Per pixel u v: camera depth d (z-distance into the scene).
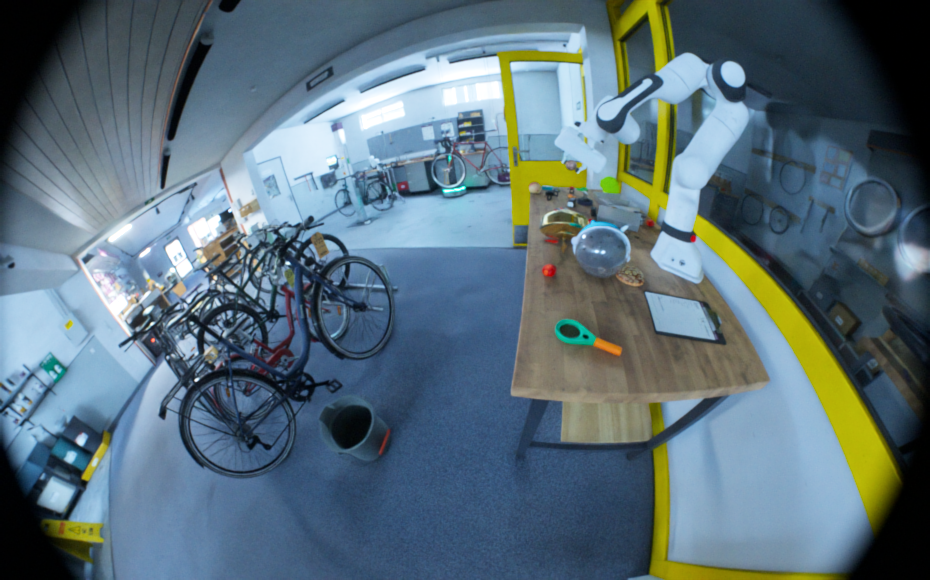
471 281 2.047
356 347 1.568
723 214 2.119
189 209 4.191
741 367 0.239
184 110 0.542
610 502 0.575
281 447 0.914
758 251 1.704
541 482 0.745
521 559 0.469
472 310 1.736
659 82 0.273
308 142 4.439
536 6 0.736
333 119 4.803
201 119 0.851
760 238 1.645
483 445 0.940
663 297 0.467
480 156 4.542
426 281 2.149
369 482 0.808
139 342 1.217
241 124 1.600
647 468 0.631
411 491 0.777
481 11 0.864
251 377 0.768
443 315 1.735
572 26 0.807
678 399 0.286
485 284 1.982
